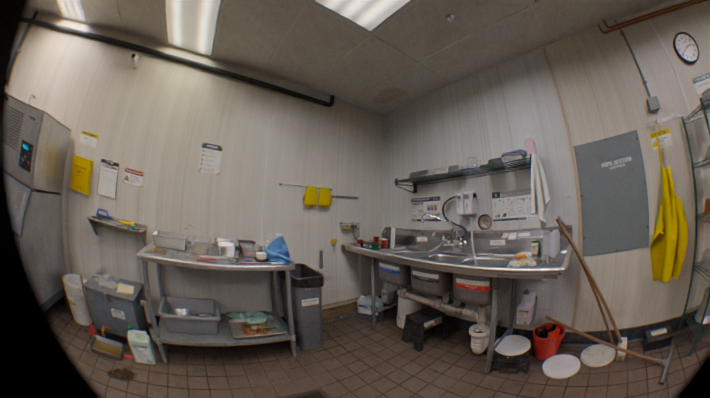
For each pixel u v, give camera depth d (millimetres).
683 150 705
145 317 726
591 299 1035
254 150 2074
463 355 1325
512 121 1977
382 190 3131
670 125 825
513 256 1624
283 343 1426
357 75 2436
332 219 2509
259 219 1945
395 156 3087
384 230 2915
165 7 1095
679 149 738
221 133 1861
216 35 1586
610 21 1253
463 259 1928
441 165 2505
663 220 749
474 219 2066
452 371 1122
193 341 786
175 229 1342
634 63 1103
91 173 788
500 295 1302
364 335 1785
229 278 1559
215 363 824
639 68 1054
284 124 2368
